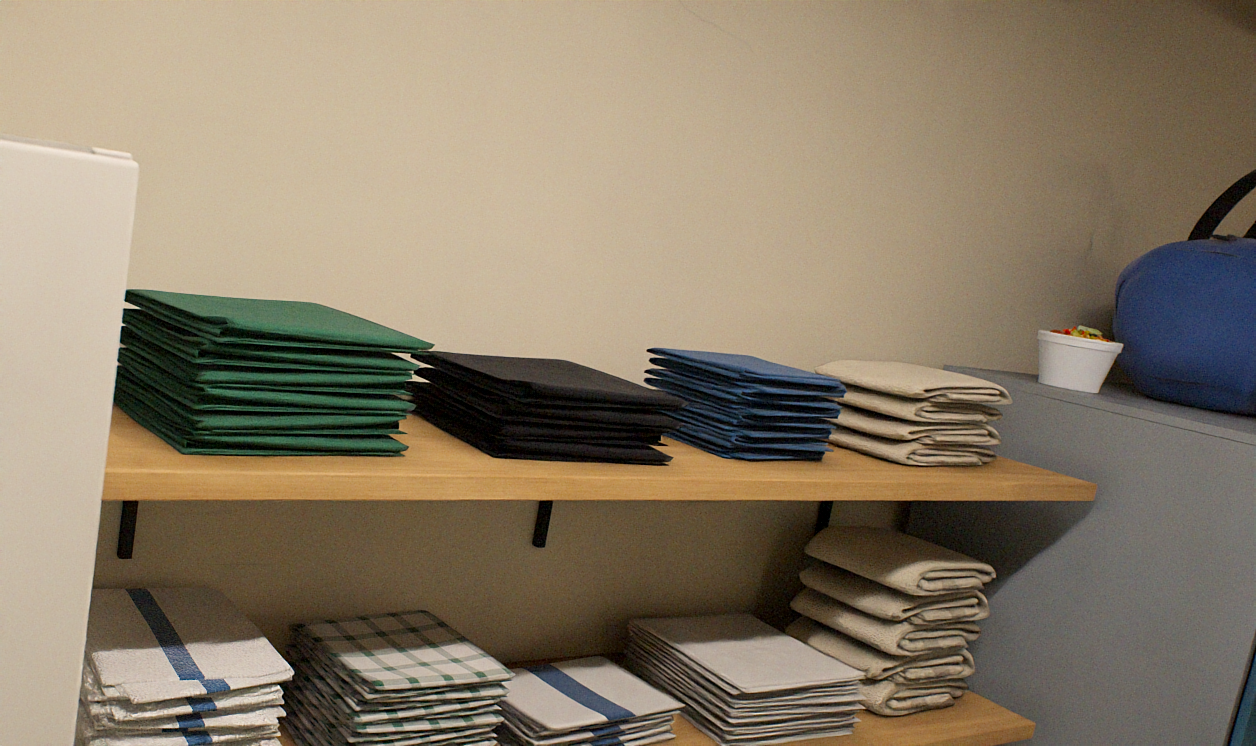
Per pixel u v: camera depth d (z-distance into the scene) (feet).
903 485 3.948
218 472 2.638
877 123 4.911
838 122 4.791
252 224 3.587
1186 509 4.423
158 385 2.940
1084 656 4.730
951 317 5.464
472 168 3.944
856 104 4.821
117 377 3.152
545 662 4.571
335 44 3.593
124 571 3.628
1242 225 6.647
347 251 3.774
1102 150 5.784
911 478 4.029
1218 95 6.213
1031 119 5.439
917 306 5.318
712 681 4.144
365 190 3.758
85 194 1.558
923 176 5.137
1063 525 4.832
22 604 1.641
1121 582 4.618
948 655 4.760
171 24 3.326
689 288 4.574
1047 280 5.792
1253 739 4.296
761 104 4.551
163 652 3.061
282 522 3.876
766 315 4.828
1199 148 6.234
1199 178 6.301
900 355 5.334
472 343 4.105
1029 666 4.929
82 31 3.208
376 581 4.124
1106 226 5.950
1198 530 4.383
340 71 3.622
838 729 4.313
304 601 3.990
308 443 2.899
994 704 4.899
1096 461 4.727
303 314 3.276
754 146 4.582
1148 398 5.287
